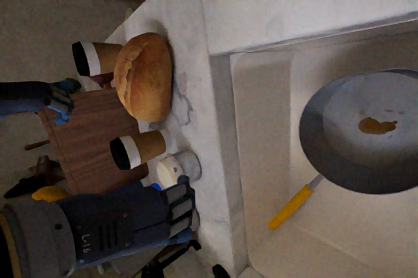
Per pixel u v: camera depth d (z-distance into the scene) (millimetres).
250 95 305
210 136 290
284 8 153
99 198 148
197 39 244
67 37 1428
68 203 136
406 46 240
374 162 306
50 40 1369
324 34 155
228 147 296
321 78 331
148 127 482
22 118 1352
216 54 230
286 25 157
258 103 322
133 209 156
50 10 1336
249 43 189
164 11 278
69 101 339
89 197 146
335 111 327
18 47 1270
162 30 298
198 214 419
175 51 289
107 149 503
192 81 281
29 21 1279
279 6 156
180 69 294
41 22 1319
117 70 287
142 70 267
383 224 327
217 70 254
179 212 193
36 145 1155
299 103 376
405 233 306
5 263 95
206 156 317
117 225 146
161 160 324
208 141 299
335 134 339
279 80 349
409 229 300
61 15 1380
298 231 466
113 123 494
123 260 324
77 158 462
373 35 210
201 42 240
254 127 327
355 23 124
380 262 350
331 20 132
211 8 210
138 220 157
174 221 196
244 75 288
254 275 379
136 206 158
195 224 410
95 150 484
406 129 263
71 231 122
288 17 153
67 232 120
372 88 278
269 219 424
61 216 124
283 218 357
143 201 162
